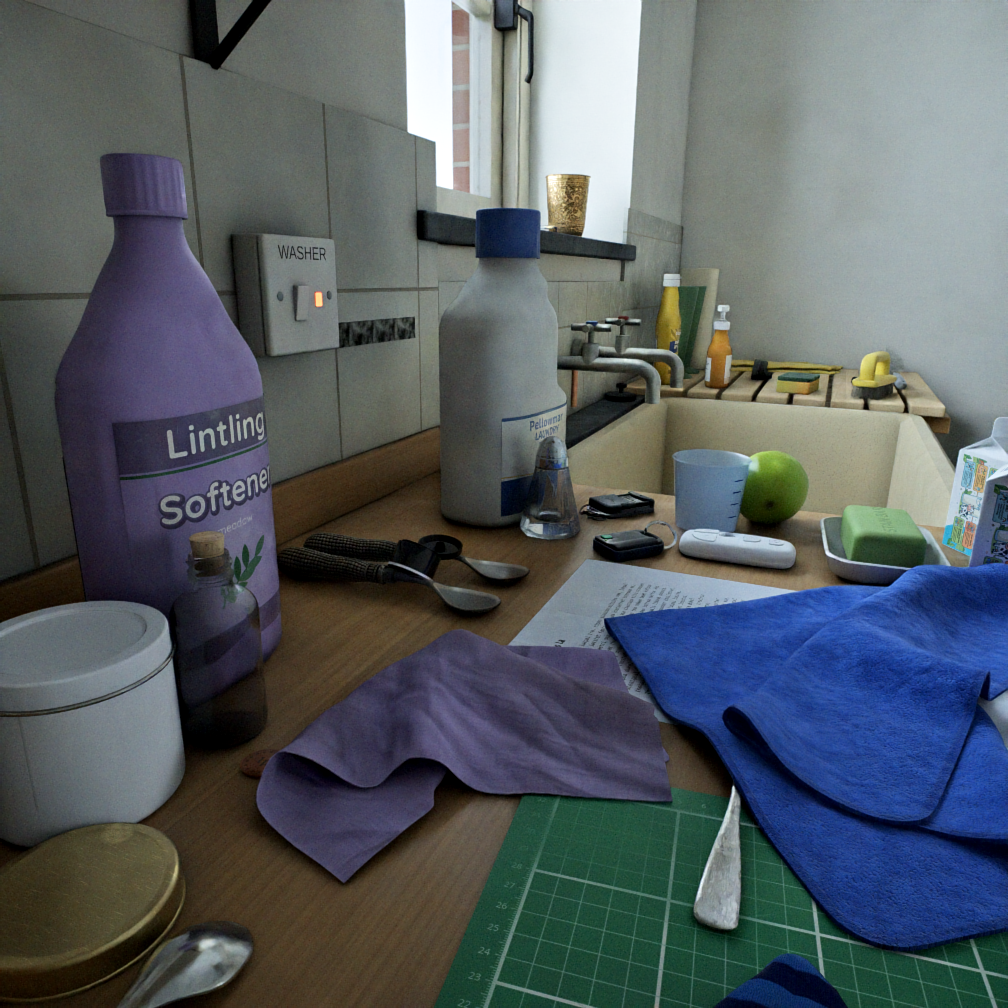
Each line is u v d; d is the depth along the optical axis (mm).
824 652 435
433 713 360
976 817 308
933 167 1786
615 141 1529
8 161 398
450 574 576
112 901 258
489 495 667
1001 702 409
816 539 664
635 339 1698
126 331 339
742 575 581
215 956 240
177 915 266
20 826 292
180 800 326
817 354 1989
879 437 1396
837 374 1838
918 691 393
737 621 486
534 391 670
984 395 1867
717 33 1886
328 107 629
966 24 1694
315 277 593
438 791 333
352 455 725
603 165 1550
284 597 532
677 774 347
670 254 1925
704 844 301
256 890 279
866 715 384
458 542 577
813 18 1801
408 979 244
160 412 344
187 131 501
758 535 673
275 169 581
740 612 496
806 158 1882
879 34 1760
